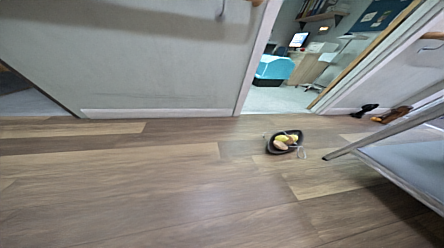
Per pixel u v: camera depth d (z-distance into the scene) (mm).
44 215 433
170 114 1025
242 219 478
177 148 762
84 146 707
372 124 1326
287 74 2099
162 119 1022
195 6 514
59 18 484
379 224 509
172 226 440
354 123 1305
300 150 855
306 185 630
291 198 566
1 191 481
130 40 577
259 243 424
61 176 552
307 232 463
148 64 679
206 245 407
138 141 781
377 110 1536
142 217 454
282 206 533
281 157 781
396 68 993
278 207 528
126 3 478
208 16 547
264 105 1495
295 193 588
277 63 1861
